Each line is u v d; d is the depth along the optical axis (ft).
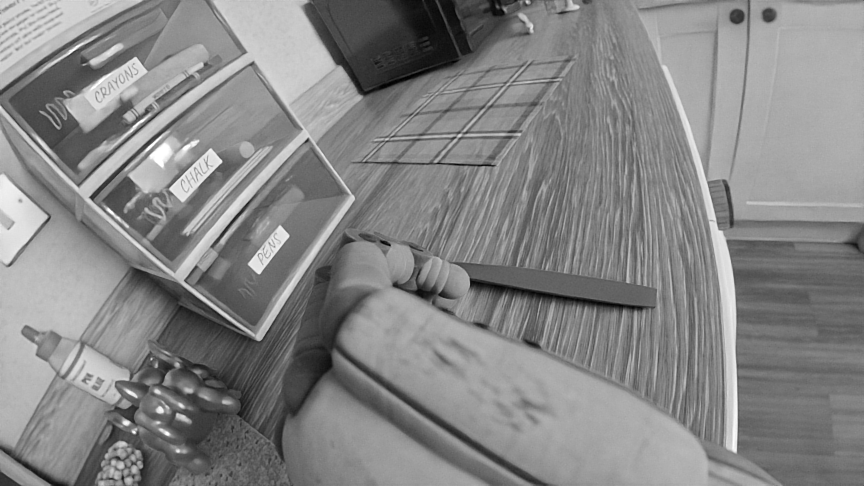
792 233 2.769
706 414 0.371
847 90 1.459
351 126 1.933
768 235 2.966
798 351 2.197
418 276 0.345
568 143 0.918
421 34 1.821
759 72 1.803
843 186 1.978
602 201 0.720
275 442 0.227
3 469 0.581
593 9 1.797
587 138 0.896
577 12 1.862
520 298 0.651
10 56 0.371
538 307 0.620
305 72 2.006
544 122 1.049
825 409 1.775
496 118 1.195
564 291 0.597
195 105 0.778
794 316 2.394
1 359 0.732
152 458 0.775
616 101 0.964
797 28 1.416
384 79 2.176
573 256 0.660
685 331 0.461
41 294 0.893
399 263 0.319
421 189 1.079
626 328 0.514
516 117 1.139
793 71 1.647
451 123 1.327
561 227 0.724
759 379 2.279
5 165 0.741
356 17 1.841
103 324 1.078
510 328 0.617
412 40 1.872
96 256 1.096
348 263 0.237
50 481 0.783
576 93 1.099
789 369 2.162
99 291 1.107
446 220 0.916
